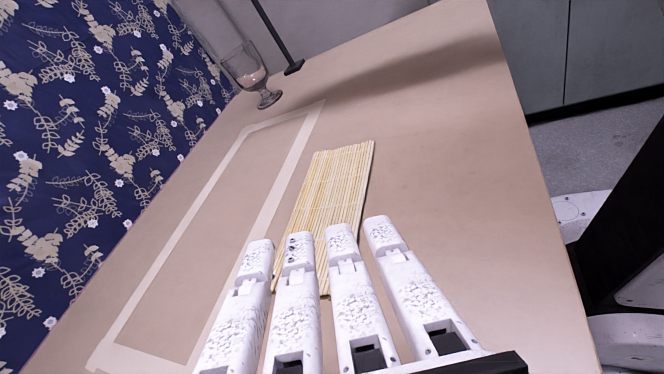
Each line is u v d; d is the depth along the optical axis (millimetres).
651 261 281
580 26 890
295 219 390
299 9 1545
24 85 548
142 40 766
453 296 240
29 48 560
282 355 73
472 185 303
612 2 826
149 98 764
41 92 569
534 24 915
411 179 351
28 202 532
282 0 1528
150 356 364
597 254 371
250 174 567
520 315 208
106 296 523
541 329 197
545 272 219
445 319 73
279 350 74
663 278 286
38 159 553
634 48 901
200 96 908
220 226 492
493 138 332
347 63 716
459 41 521
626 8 829
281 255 355
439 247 275
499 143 323
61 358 459
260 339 90
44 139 565
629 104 1085
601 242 362
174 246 523
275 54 1779
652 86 1033
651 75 948
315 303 92
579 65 976
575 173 1013
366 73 622
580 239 417
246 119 804
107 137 665
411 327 74
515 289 221
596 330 369
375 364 66
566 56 970
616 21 859
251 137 695
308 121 600
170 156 795
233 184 574
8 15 538
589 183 966
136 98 734
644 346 331
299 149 538
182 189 688
